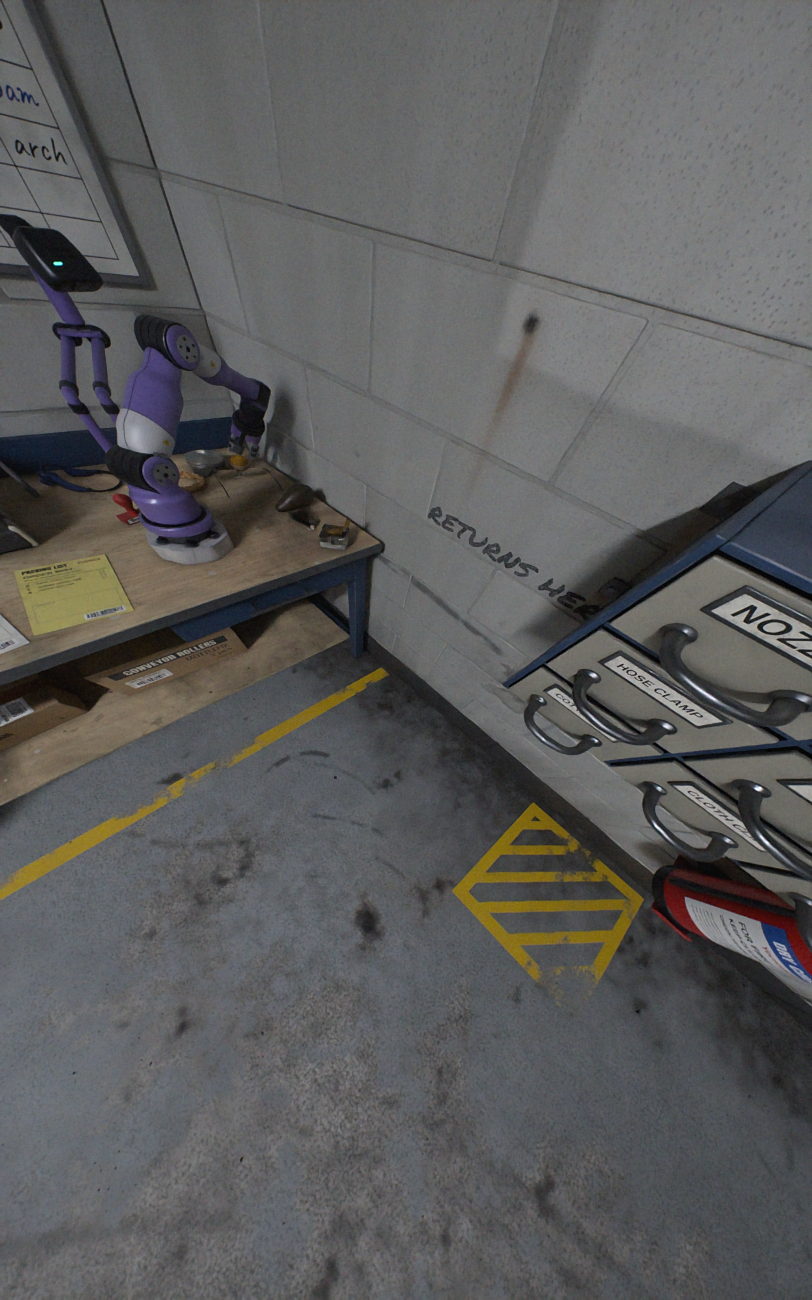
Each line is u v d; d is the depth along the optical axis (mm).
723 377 293
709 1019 971
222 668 1209
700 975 1031
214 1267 643
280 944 931
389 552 873
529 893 1094
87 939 881
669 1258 723
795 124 208
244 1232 668
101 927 898
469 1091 822
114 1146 704
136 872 977
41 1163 680
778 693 193
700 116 226
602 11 226
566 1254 707
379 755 1296
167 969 870
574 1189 758
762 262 245
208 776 1161
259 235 525
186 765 1171
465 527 626
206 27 392
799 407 275
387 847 1112
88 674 919
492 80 276
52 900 915
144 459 512
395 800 1205
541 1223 725
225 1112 750
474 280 372
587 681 285
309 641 1341
